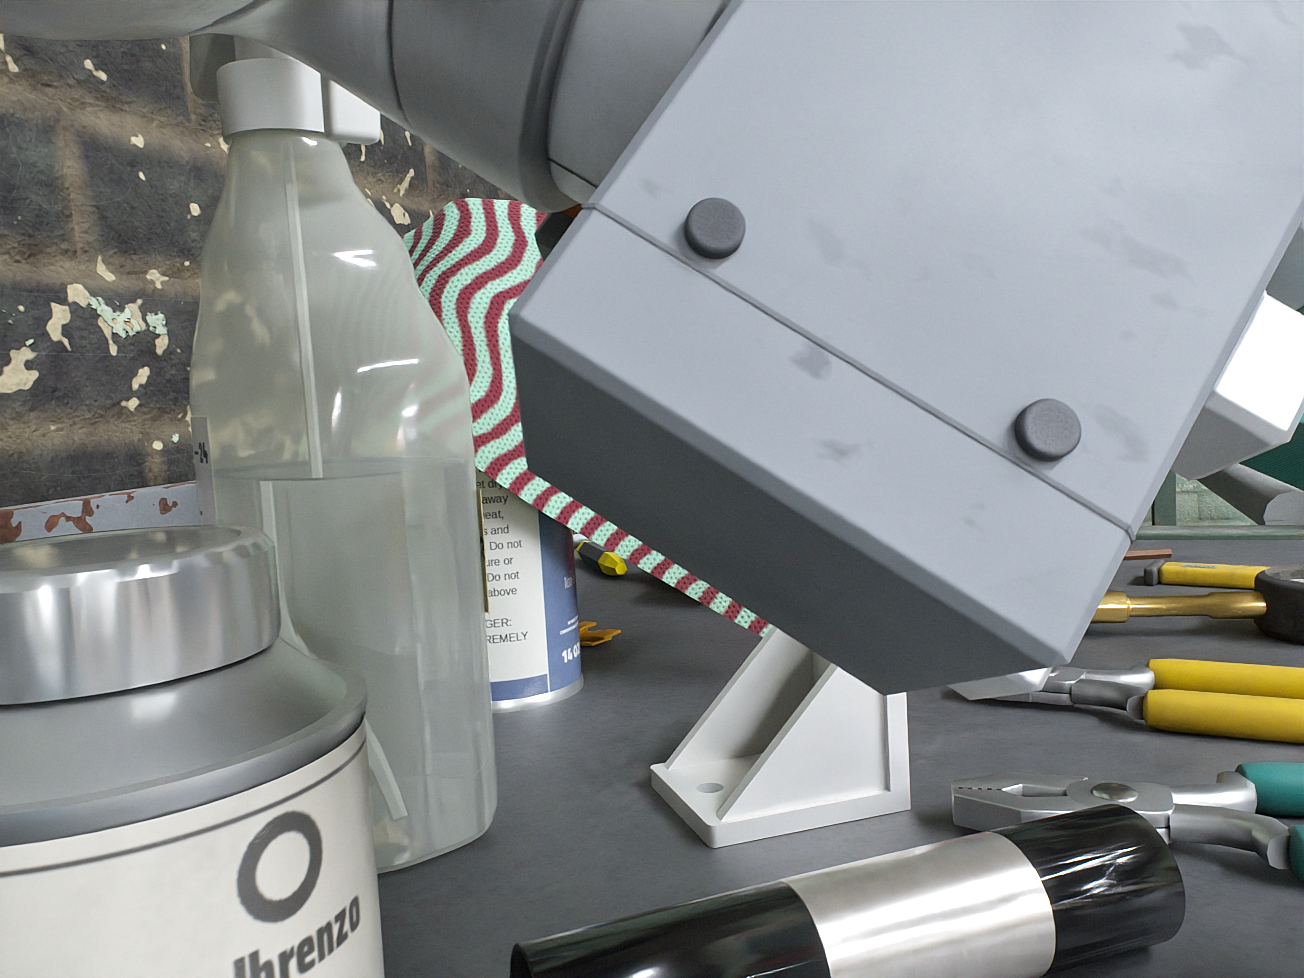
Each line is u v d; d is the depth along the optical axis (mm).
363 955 159
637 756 357
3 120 426
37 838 126
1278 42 119
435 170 730
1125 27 118
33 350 436
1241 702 344
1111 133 115
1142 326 110
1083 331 109
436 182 730
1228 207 114
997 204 112
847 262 109
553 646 423
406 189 699
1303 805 283
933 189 112
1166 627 490
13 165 430
